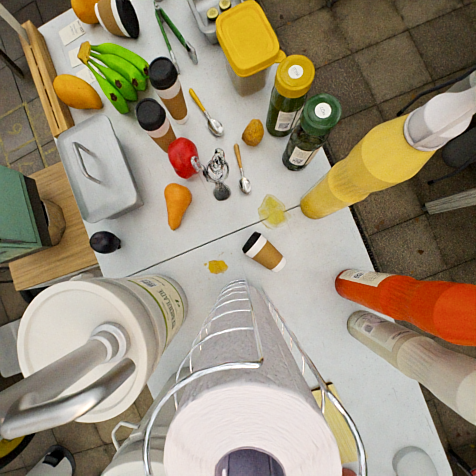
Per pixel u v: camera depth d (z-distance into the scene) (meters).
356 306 0.352
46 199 0.461
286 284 0.363
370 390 0.351
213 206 0.373
